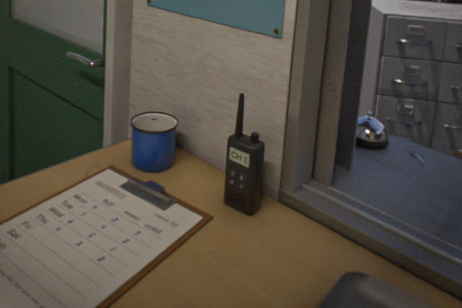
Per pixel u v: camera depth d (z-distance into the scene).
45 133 1.444
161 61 0.933
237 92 0.796
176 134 0.917
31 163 1.531
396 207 0.717
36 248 0.601
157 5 0.927
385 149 0.913
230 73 0.804
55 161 1.410
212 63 0.833
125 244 0.619
